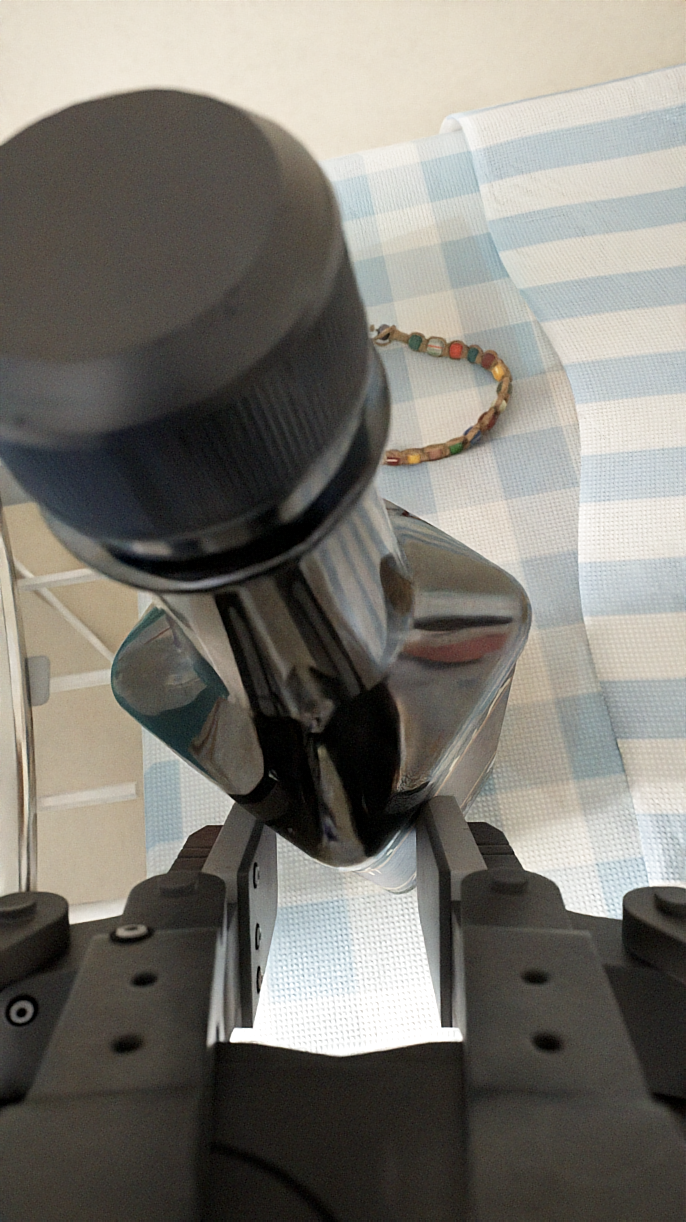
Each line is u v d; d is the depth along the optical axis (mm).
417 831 137
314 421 53
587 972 66
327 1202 50
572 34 363
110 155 51
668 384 279
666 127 322
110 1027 60
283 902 234
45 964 88
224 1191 51
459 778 156
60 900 94
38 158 52
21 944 85
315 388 51
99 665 928
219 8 335
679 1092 84
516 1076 53
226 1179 52
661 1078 85
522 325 300
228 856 110
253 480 53
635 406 277
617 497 265
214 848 113
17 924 88
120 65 352
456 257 318
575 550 262
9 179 51
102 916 259
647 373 282
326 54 358
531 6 350
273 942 230
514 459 278
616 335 290
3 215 50
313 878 235
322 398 52
